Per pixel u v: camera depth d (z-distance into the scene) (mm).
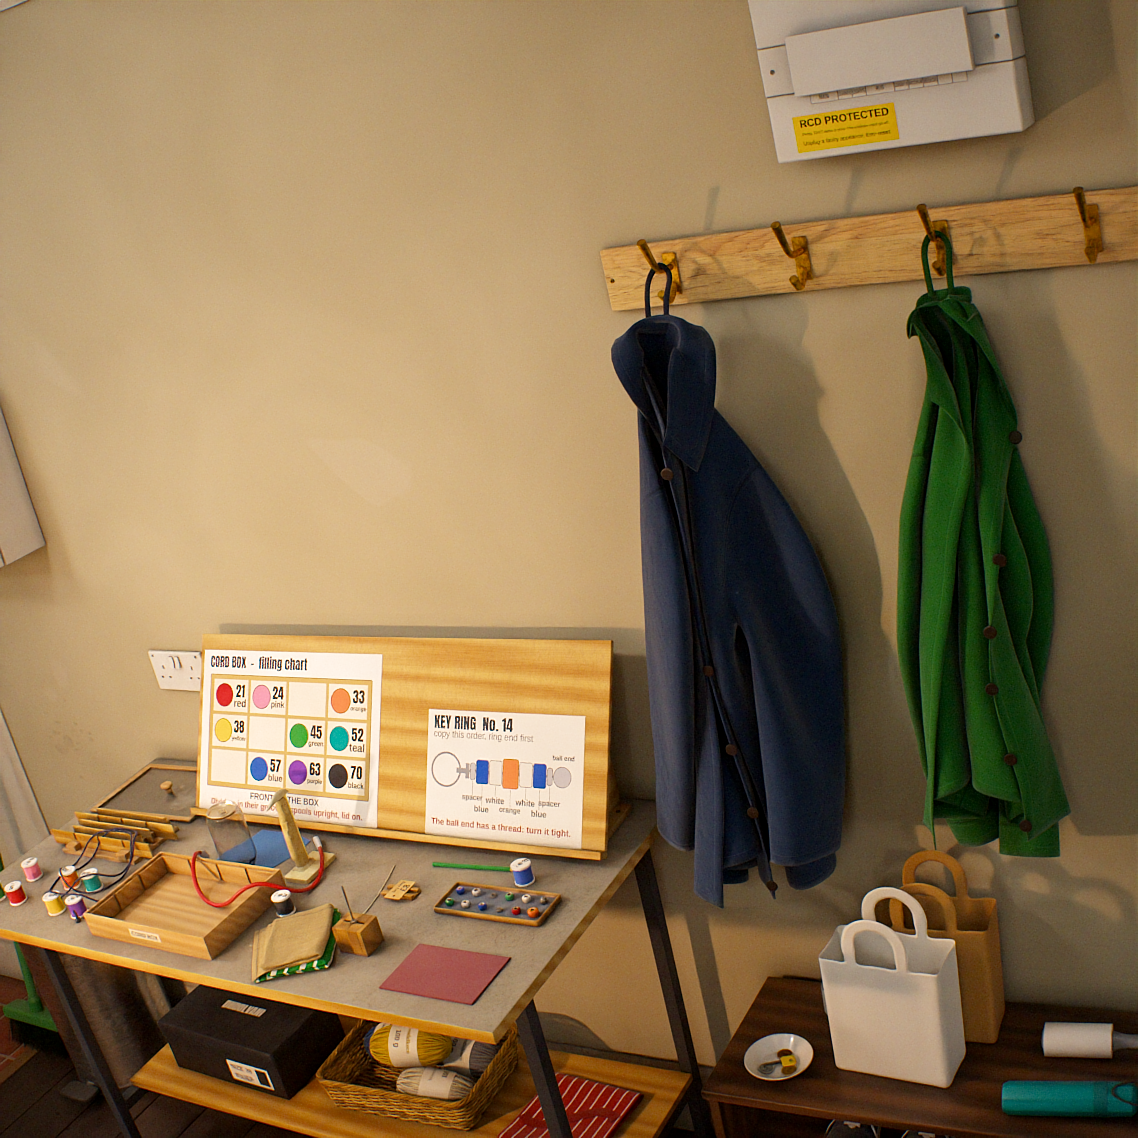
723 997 2446
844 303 1847
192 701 2782
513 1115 2437
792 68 1645
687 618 1944
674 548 1928
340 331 2245
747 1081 2109
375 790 2384
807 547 1939
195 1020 2697
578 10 1846
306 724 2472
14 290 2559
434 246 2101
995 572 1740
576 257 2001
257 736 2526
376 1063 2644
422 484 2292
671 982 2383
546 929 2029
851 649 2051
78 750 3039
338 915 2157
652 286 1948
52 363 2587
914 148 1720
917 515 1788
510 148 1977
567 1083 2472
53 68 2303
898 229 1757
